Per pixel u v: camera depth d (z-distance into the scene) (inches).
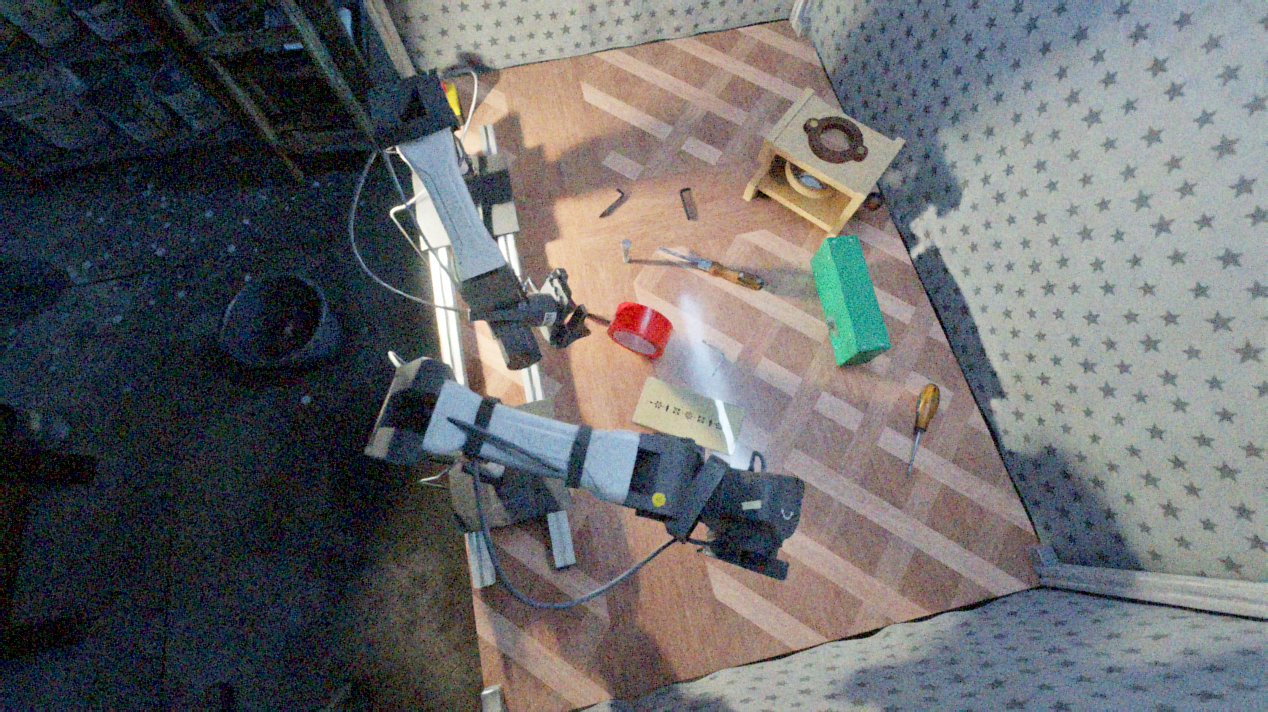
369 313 76.78
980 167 32.03
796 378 36.96
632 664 31.27
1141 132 23.17
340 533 67.04
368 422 71.62
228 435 71.02
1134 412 26.06
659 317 34.03
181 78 76.59
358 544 66.63
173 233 80.98
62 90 73.57
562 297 31.98
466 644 63.04
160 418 71.75
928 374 37.07
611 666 31.23
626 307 34.40
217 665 62.28
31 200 82.83
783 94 45.06
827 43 45.02
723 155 43.02
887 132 39.45
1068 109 25.87
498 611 32.17
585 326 34.20
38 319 76.37
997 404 34.79
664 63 46.14
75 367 74.05
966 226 33.98
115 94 75.50
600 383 36.81
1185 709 16.97
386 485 68.95
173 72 76.93
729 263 39.85
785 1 46.20
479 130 42.34
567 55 46.15
